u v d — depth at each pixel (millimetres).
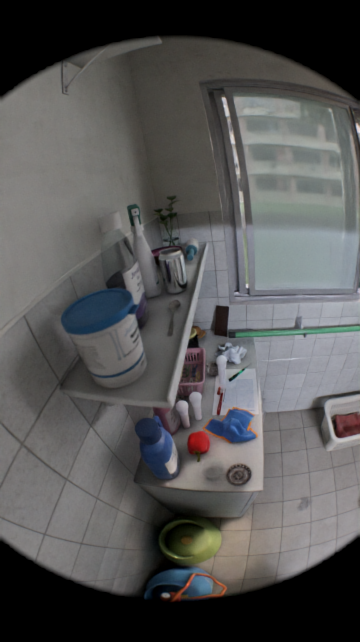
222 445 703
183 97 660
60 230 390
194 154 827
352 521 635
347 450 1138
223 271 1119
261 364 1397
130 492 592
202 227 1017
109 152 542
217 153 833
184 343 428
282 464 1248
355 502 755
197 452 660
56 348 385
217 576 617
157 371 387
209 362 1078
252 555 713
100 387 370
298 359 1327
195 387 956
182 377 1023
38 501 246
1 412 238
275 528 845
